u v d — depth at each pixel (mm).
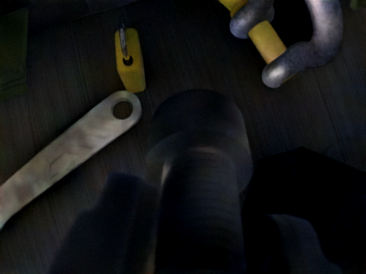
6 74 149
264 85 242
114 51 241
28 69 236
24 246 216
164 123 88
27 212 220
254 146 235
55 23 234
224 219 66
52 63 238
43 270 214
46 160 218
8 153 226
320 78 245
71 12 227
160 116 93
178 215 68
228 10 250
